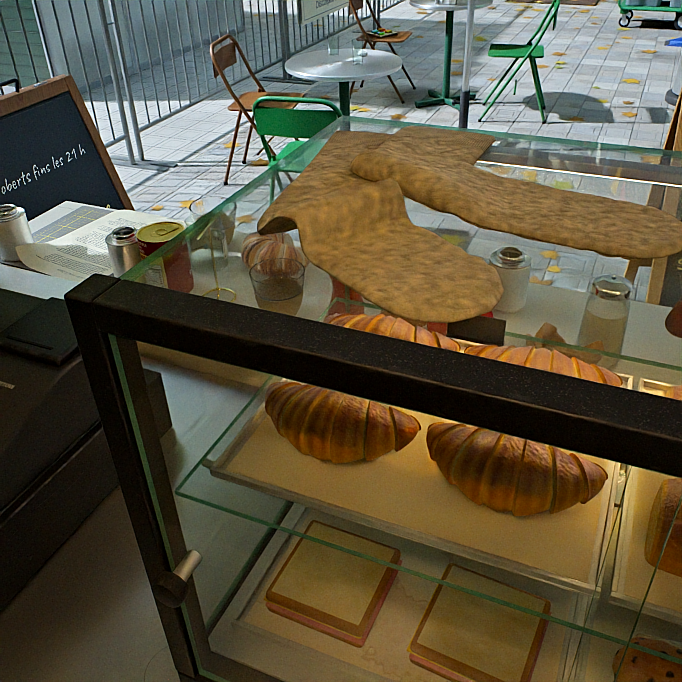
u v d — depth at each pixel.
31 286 1.229
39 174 2.464
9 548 0.752
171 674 0.698
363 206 0.478
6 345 0.817
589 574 0.486
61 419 0.803
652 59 6.409
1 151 2.340
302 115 2.889
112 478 0.896
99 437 0.855
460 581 0.678
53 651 0.721
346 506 0.544
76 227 1.449
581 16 8.183
